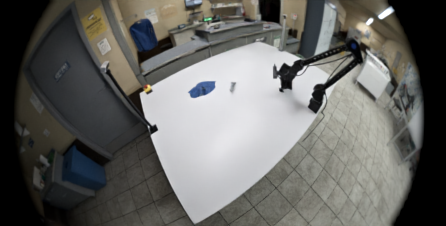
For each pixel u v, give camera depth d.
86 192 0.932
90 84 0.854
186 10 2.498
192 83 1.050
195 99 0.914
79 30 0.402
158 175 1.353
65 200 0.558
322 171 1.089
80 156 0.962
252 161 0.586
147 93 1.048
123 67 0.982
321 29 1.806
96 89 0.939
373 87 1.390
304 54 2.700
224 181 0.542
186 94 0.966
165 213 1.050
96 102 1.014
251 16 3.225
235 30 1.486
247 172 0.555
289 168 1.221
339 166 1.046
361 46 4.065
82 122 0.969
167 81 1.139
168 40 2.866
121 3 1.402
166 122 0.811
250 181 0.525
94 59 0.702
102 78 0.930
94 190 1.140
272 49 1.363
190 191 0.525
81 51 0.581
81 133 1.005
